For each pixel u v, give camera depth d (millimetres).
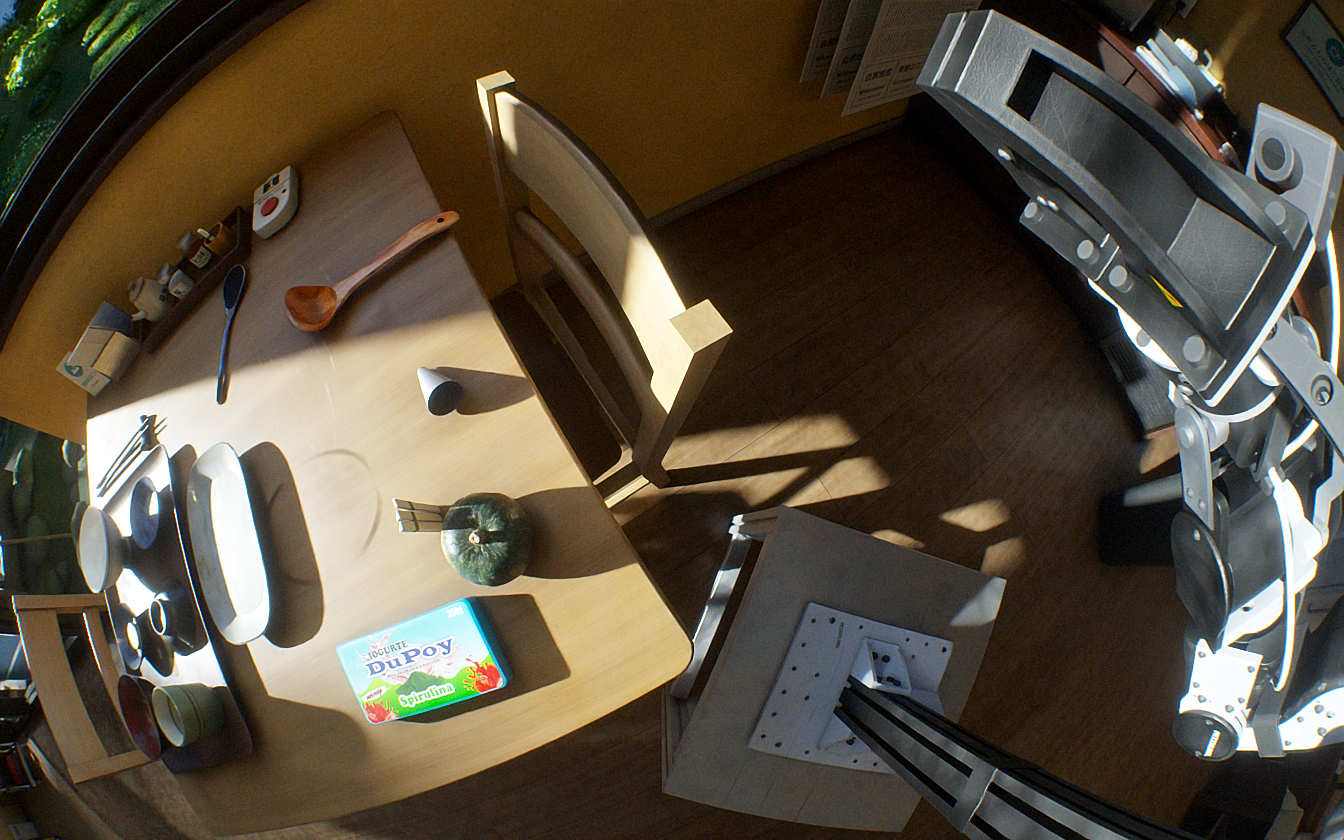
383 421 379
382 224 443
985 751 255
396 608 332
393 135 488
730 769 495
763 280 1231
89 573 252
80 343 287
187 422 376
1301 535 53
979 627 542
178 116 298
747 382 1148
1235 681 70
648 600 339
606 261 429
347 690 306
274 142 448
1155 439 1093
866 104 861
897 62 756
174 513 337
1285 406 57
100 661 348
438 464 369
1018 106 55
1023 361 1172
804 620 548
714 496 1069
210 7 241
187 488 332
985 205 1347
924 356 1172
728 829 818
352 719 297
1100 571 974
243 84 342
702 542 1038
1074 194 58
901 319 1203
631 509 1060
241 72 326
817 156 1373
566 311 1203
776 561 580
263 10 284
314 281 424
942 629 545
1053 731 833
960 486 1068
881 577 571
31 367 269
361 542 347
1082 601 952
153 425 373
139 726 211
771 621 557
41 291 238
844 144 1385
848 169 1363
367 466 367
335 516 353
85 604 378
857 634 540
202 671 286
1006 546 1016
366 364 395
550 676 320
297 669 307
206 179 402
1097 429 1107
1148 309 63
